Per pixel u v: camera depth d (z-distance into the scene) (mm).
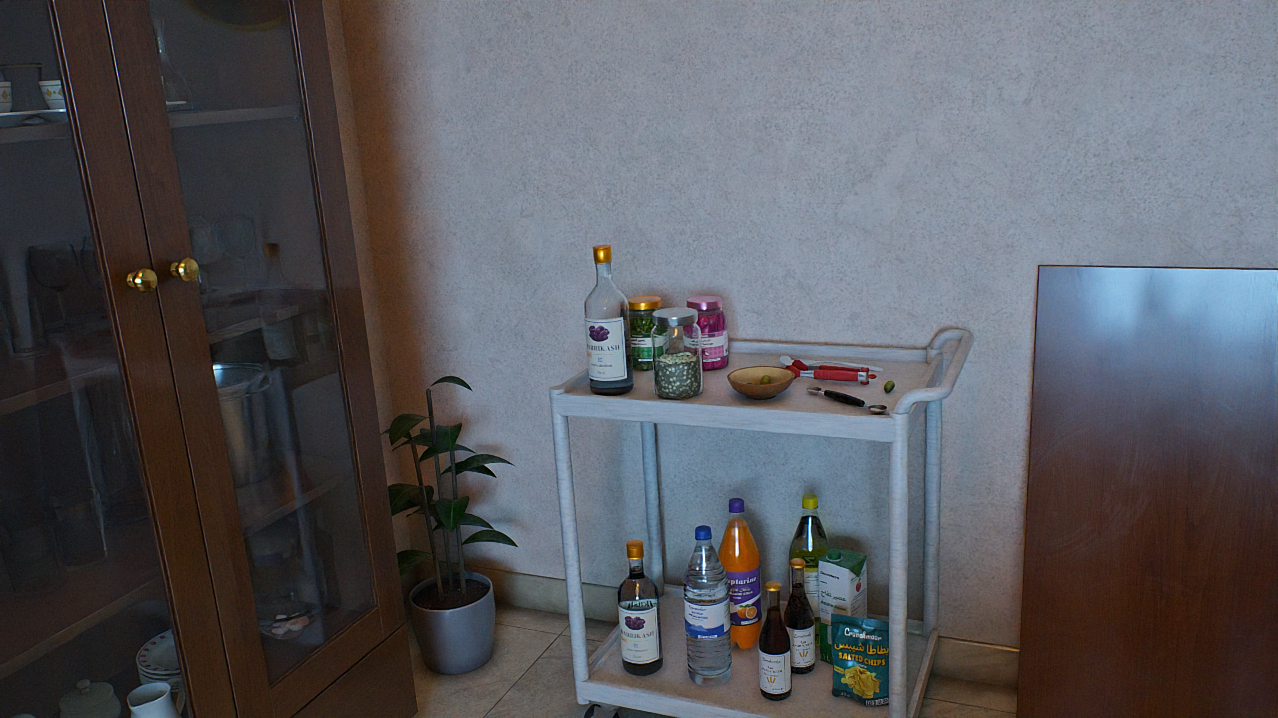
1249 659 1861
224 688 1596
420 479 2252
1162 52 1767
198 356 1516
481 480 2581
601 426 2403
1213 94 1755
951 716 2091
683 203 2177
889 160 1990
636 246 2245
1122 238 1869
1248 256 1800
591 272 2305
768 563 2329
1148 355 1861
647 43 2114
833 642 1934
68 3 1298
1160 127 1799
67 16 1297
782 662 1938
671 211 2192
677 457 2347
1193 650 1895
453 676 2339
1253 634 1853
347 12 2368
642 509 2420
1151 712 1937
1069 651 1981
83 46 1320
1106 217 1870
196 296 1507
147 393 1437
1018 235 1936
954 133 1932
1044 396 1939
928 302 2034
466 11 2251
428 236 2446
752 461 2276
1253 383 1802
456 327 2486
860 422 1660
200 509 1534
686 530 2389
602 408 1840
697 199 2162
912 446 2126
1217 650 1880
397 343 2567
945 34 1892
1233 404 1818
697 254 2195
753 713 1892
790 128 2047
